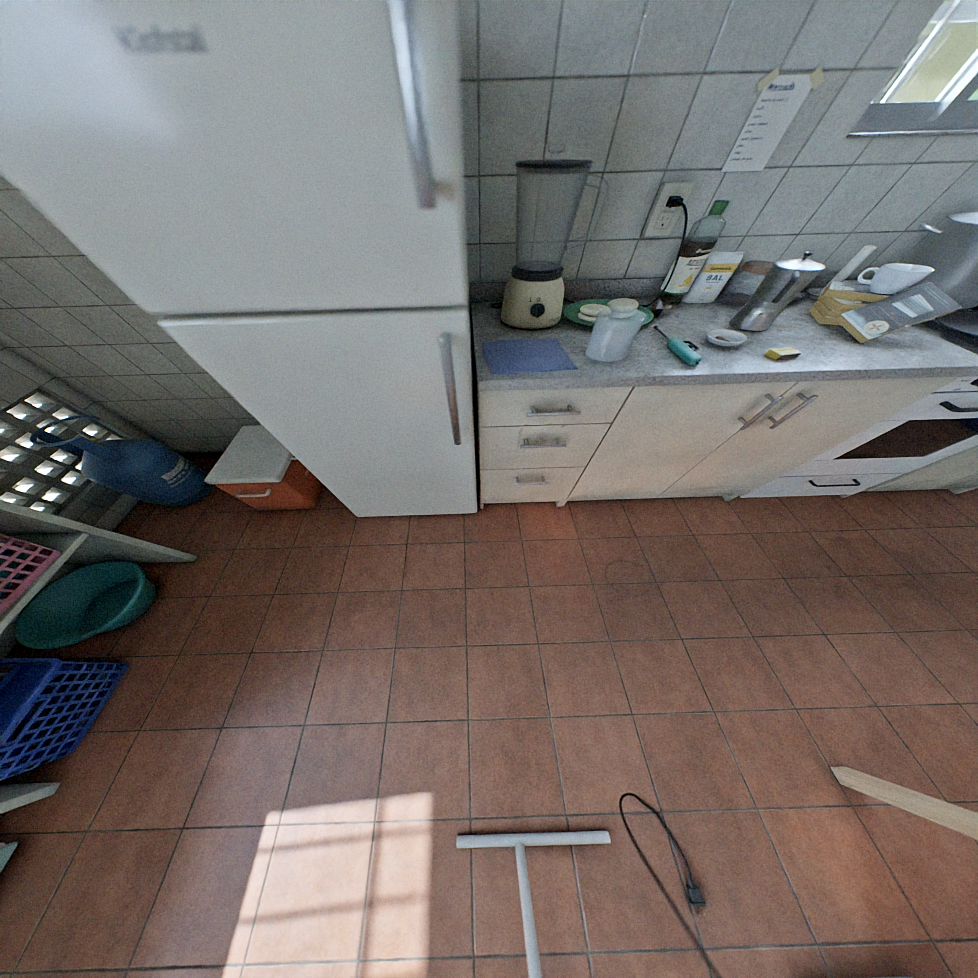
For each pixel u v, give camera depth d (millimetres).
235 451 1299
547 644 1067
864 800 809
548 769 860
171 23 279
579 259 908
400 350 599
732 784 834
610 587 1195
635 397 777
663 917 696
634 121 667
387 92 318
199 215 403
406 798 828
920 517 1376
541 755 879
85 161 356
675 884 726
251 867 755
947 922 685
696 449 1006
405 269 469
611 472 1132
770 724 915
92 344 1112
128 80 306
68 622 1113
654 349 766
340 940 684
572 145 696
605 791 829
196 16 276
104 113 325
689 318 883
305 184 379
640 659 1032
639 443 965
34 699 811
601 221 826
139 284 477
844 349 748
